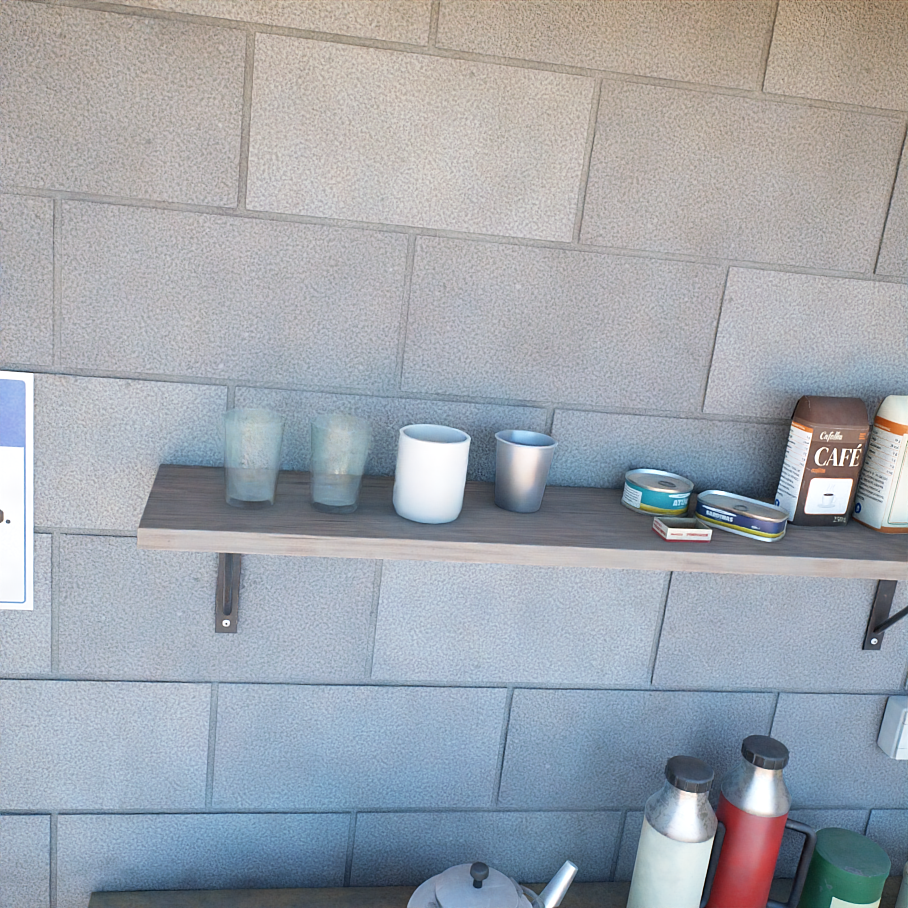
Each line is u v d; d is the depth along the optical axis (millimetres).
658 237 1236
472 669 1369
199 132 1117
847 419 1228
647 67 1175
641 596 1378
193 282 1162
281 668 1323
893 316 1316
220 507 1088
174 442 1213
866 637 1448
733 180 1231
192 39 1089
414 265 1198
